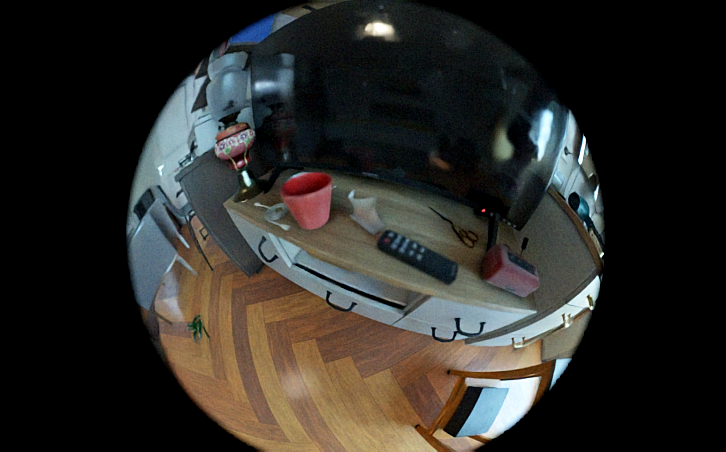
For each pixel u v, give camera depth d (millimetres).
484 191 252
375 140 281
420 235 308
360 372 443
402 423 227
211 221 365
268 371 365
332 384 389
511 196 218
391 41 89
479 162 217
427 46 78
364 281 425
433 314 298
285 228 295
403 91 180
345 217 336
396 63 133
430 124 212
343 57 139
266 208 354
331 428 200
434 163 268
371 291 403
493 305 188
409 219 343
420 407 288
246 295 621
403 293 401
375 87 188
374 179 484
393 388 383
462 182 266
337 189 425
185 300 407
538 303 162
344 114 253
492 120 140
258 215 332
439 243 294
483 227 347
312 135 314
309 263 455
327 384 385
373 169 336
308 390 346
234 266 735
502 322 227
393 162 305
